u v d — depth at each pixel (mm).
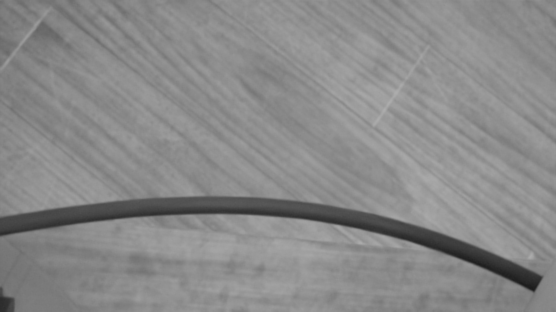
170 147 1397
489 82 1453
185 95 1412
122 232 505
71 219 363
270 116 1417
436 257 516
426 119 1435
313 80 1432
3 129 1382
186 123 1405
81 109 1396
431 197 1415
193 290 502
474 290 514
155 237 505
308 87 1429
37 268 275
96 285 499
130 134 1396
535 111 1451
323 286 508
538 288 274
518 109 1450
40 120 1389
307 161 1410
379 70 1443
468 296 513
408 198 1412
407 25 1458
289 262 509
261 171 1402
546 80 1461
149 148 1394
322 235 1393
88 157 1385
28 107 1390
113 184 1381
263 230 1387
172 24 1429
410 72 1446
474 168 1428
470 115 1442
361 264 512
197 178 1392
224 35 1433
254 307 503
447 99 1443
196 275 504
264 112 1417
